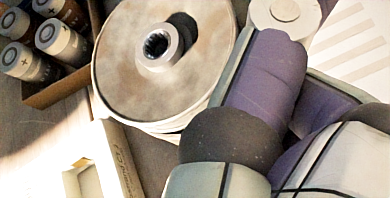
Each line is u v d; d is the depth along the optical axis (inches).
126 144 12.60
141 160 12.35
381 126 2.32
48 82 14.56
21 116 15.87
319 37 7.83
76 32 13.68
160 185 11.70
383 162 2.08
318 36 7.84
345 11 7.74
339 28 7.69
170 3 9.92
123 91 9.55
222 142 2.57
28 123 15.52
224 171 2.38
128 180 11.34
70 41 13.13
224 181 2.33
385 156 2.10
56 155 12.46
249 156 2.51
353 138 2.23
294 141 4.44
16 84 16.78
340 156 2.17
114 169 11.19
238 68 2.94
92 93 14.43
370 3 7.55
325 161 2.22
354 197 1.97
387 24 7.26
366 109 2.47
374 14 7.44
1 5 18.86
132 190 11.23
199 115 2.82
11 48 13.57
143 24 10.19
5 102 16.70
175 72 9.21
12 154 15.31
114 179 11.06
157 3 10.11
